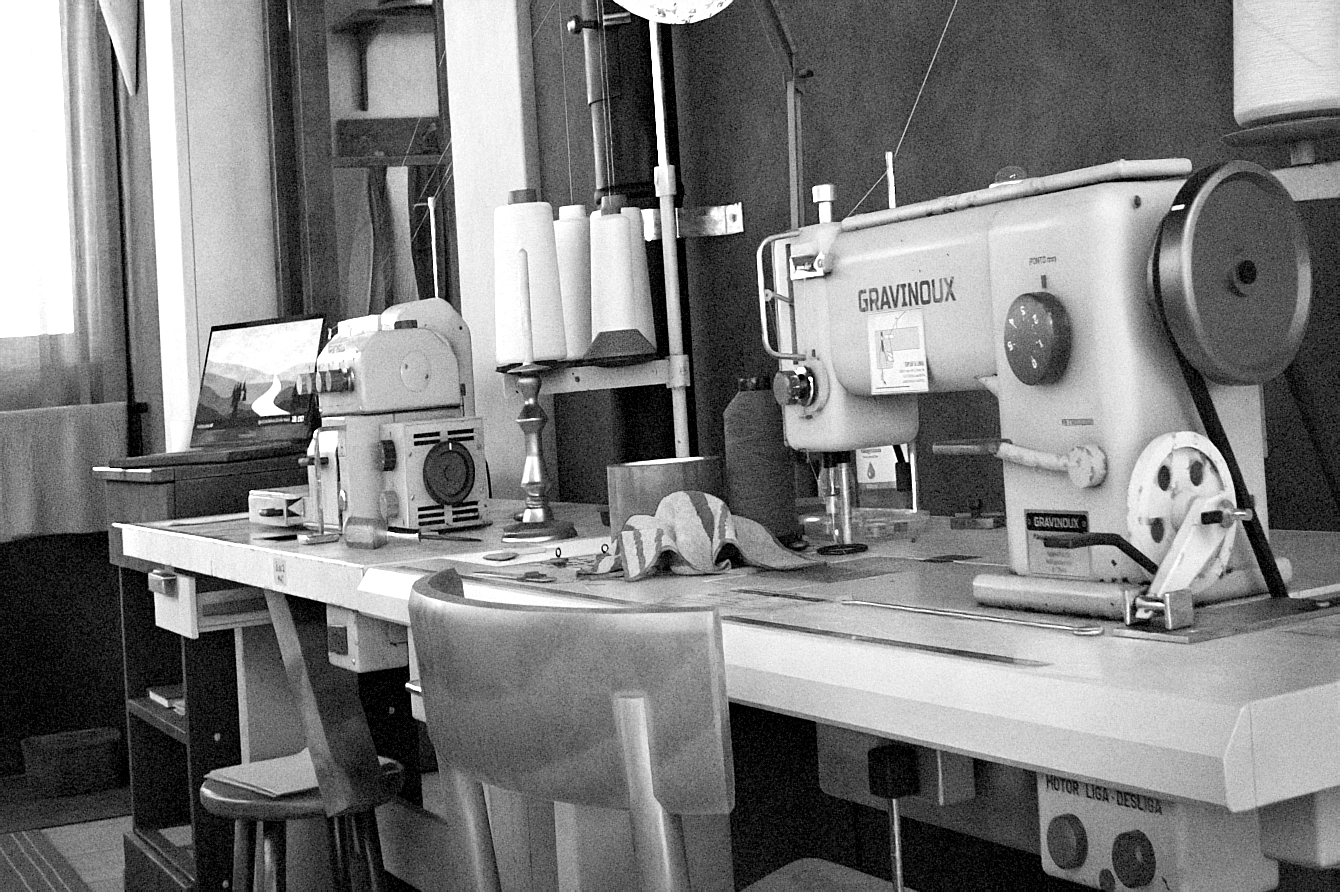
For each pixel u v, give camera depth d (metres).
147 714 3.403
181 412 5.361
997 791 1.203
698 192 2.637
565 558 1.745
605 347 2.250
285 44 5.423
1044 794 0.976
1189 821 0.885
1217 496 1.074
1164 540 1.097
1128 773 0.884
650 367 2.294
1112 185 1.145
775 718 2.489
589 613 1.120
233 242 5.362
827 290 1.441
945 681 1.030
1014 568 1.216
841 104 2.301
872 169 2.245
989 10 2.029
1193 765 0.843
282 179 5.377
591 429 2.978
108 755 5.495
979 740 0.991
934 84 2.126
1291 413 1.649
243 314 5.358
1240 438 1.154
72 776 5.468
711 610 1.080
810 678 1.145
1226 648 0.980
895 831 1.221
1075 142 1.908
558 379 2.247
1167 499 1.100
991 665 1.006
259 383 3.448
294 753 3.025
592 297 2.409
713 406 2.618
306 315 3.429
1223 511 1.071
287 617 2.370
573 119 3.001
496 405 3.253
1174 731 0.860
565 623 1.130
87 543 6.025
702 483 1.753
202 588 2.970
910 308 1.342
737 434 1.730
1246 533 1.128
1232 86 1.703
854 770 1.357
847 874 1.508
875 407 1.449
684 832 1.981
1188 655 0.972
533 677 1.153
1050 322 1.150
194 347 5.297
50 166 5.969
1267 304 1.105
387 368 2.373
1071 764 0.922
